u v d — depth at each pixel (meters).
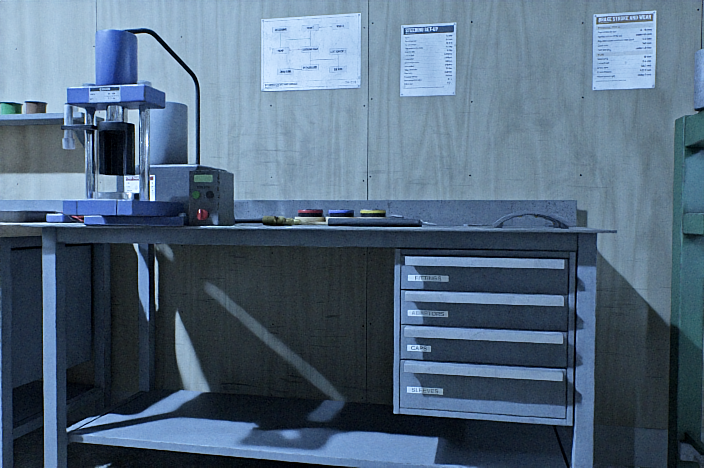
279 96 2.532
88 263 2.591
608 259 2.288
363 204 2.440
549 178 2.323
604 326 2.298
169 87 2.631
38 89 2.762
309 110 2.507
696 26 2.206
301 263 2.532
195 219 1.863
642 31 2.240
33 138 2.774
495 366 1.719
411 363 1.748
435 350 1.759
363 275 2.481
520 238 1.706
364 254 2.477
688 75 2.216
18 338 2.202
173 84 2.627
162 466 2.273
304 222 2.343
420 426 2.169
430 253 1.754
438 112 2.401
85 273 2.572
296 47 2.509
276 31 2.524
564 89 2.304
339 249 2.498
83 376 2.755
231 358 2.607
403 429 2.137
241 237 1.875
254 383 2.589
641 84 2.246
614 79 2.264
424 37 2.402
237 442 2.004
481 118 2.368
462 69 2.378
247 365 2.593
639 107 2.252
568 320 1.683
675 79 2.225
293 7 2.509
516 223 2.322
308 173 2.516
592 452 1.675
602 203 2.287
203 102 2.601
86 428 2.127
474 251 1.729
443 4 2.386
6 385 2.077
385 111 2.444
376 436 2.067
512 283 1.710
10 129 2.797
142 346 2.581
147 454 2.386
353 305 2.492
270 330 2.568
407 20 2.416
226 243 1.885
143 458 2.347
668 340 2.254
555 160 2.317
